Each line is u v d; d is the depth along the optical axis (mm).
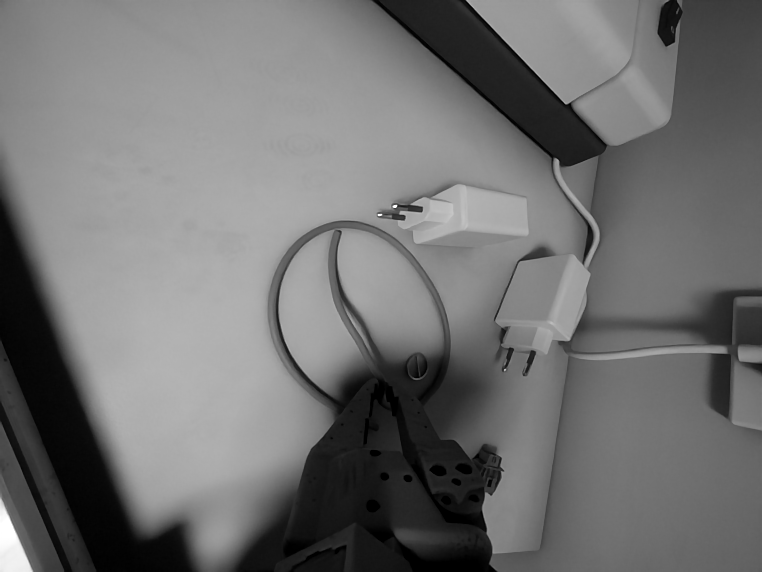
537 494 265
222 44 162
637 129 237
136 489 136
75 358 129
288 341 171
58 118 130
